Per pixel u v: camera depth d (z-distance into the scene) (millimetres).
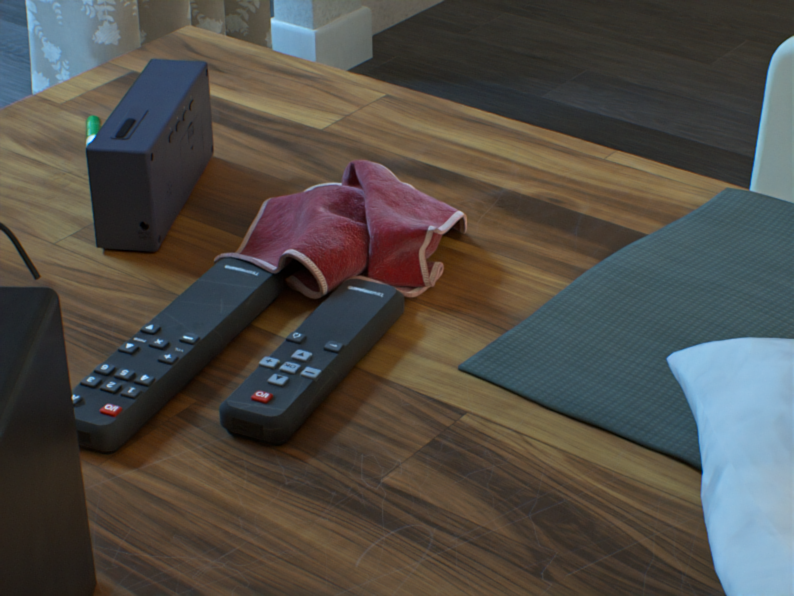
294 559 820
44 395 706
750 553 646
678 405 923
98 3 2703
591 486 866
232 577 809
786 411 730
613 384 941
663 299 1017
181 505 857
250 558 821
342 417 921
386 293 995
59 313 730
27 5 2793
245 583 805
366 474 877
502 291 1032
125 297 1031
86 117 1252
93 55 2751
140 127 1069
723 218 1100
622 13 3499
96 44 2739
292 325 1002
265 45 2999
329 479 874
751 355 774
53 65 2815
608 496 859
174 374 930
